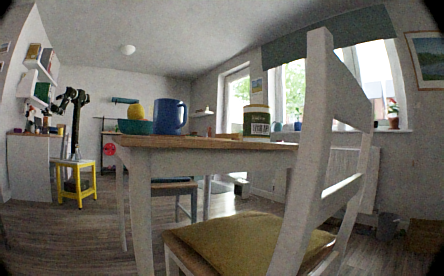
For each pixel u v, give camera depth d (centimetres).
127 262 86.4
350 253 91.1
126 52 265.8
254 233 42.9
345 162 146.6
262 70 258.5
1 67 81.6
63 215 122.2
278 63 225.2
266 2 162.3
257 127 67.1
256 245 37.3
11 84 105.8
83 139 325.4
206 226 48.4
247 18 196.9
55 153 211.1
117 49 269.5
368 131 35.1
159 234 128.7
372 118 36.5
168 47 279.0
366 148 37.8
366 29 121.3
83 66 315.1
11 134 110.4
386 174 119.5
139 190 37.7
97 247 93.3
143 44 262.8
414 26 75.6
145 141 36.1
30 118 177.4
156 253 102.1
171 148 42.5
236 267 31.1
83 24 177.5
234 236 41.7
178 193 115.8
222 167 50.8
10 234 57.3
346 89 20.9
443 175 65.0
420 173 88.9
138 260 36.6
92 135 336.7
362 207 126.9
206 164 47.9
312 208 16.8
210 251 36.9
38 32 137.4
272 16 186.5
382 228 95.3
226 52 296.4
